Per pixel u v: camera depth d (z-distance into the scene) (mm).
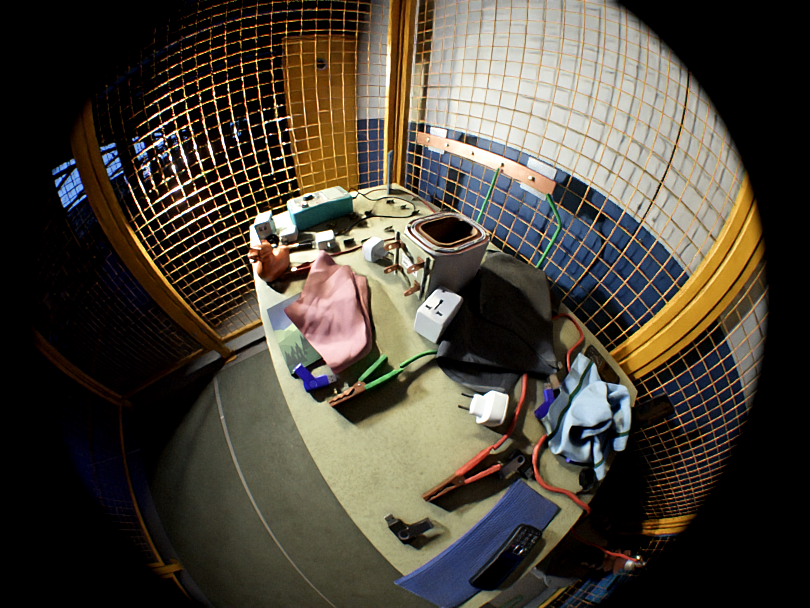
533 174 360
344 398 262
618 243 330
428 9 247
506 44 234
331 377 290
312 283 381
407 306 390
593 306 458
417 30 362
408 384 297
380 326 360
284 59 509
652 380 279
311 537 450
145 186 4617
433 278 351
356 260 467
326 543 440
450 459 224
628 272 326
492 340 333
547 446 220
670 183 131
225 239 1791
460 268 342
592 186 332
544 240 540
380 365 303
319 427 245
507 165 403
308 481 648
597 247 392
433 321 303
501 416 222
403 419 262
